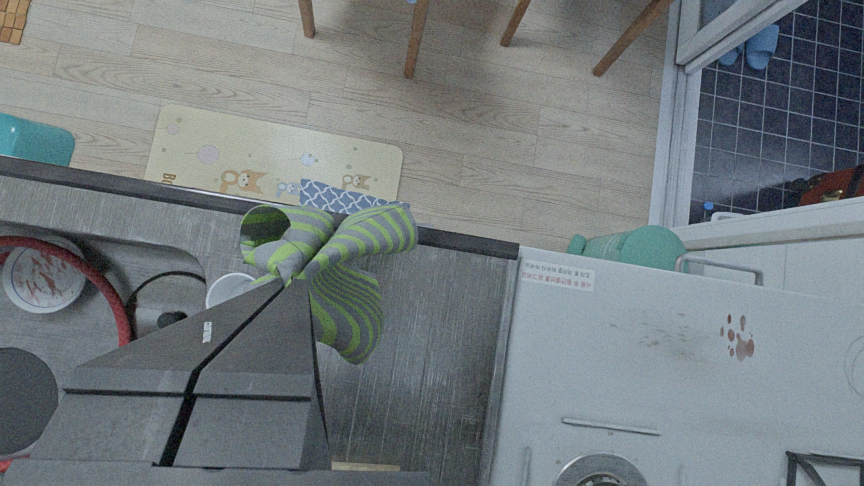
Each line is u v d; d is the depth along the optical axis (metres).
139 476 0.081
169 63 1.383
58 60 1.346
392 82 1.460
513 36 1.526
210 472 0.083
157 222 0.535
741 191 1.570
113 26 1.374
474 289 0.572
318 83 1.431
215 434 0.090
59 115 1.331
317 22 1.451
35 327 0.680
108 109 1.349
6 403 0.669
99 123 1.342
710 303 0.631
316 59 1.438
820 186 1.474
